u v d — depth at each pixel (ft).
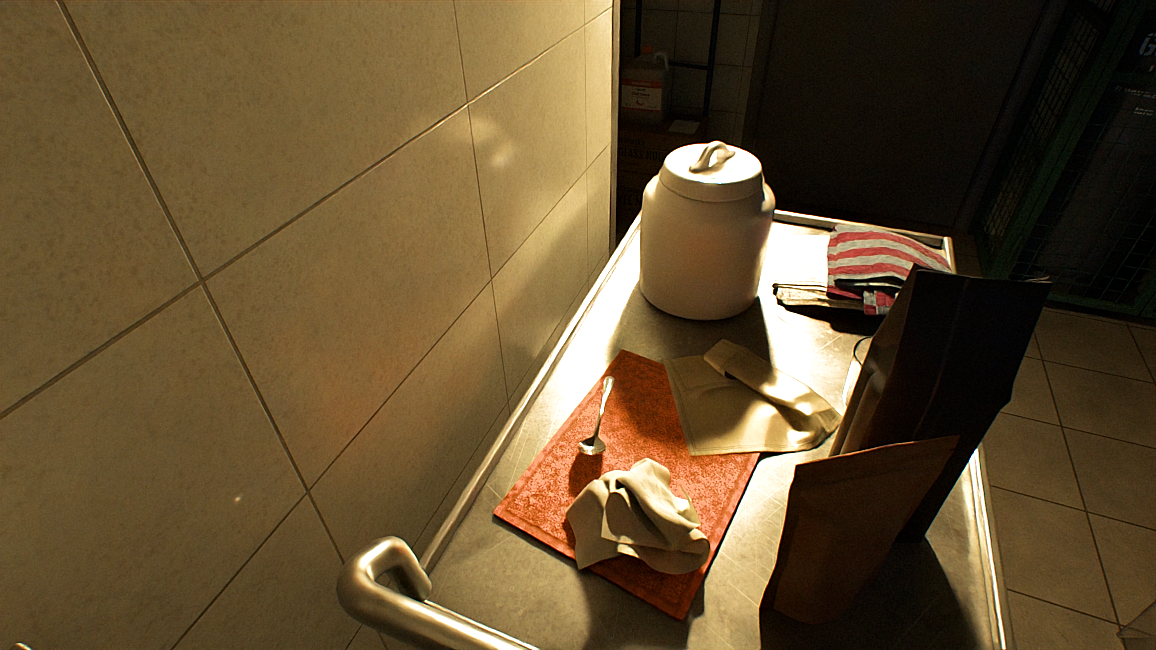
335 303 1.468
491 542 1.900
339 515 1.671
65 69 0.845
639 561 1.820
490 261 2.190
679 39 8.462
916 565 1.799
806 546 1.466
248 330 1.241
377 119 1.465
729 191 2.385
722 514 1.934
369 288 1.578
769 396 2.299
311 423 1.482
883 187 8.587
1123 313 6.977
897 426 1.553
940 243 3.113
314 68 1.252
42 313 0.885
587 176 2.967
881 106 7.986
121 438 1.039
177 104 1.002
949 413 1.495
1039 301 1.331
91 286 0.940
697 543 1.801
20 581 0.938
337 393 1.549
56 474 0.952
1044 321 6.927
